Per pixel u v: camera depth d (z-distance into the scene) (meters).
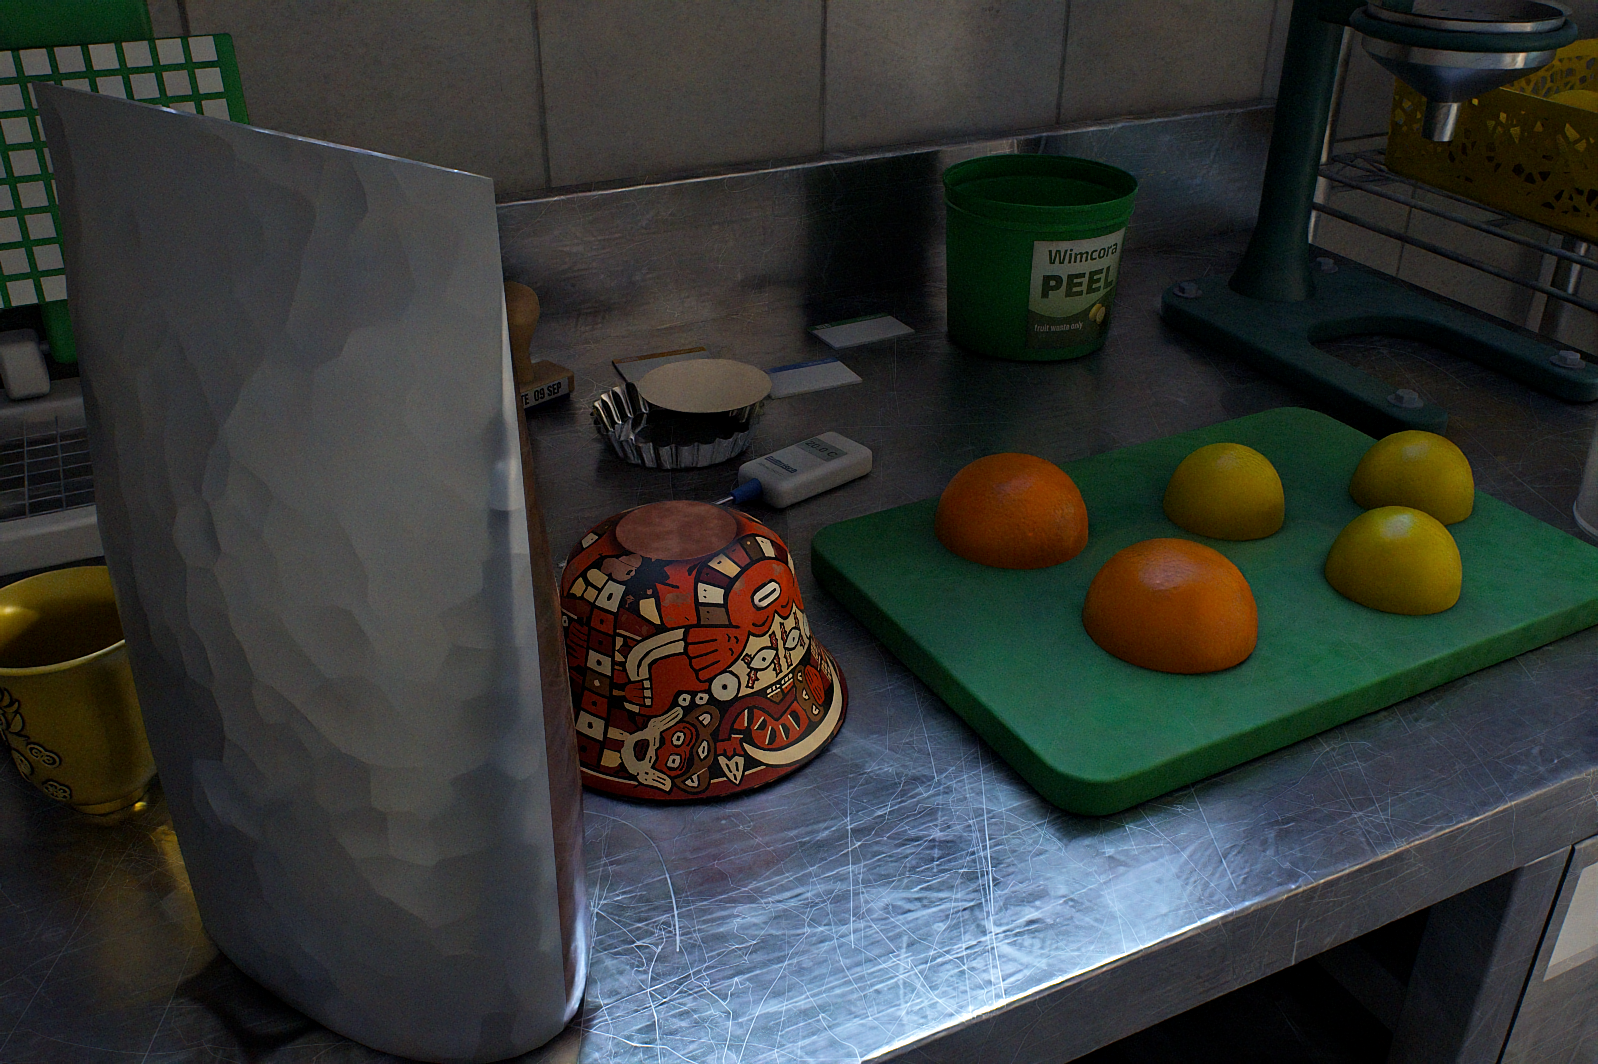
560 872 0.412
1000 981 0.466
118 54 0.620
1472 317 0.950
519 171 0.917
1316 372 0.868
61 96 0.388
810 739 0.565
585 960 0.445
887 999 0.459
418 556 0.350
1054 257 0.880
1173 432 0.830
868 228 1.009
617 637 0.536
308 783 0.387
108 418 0.400
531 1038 0.433
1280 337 0.918
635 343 0.948
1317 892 0.510
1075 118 1.090
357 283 0.341
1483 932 0.600
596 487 0.768
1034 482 0.663
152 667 0.412
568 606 0.553
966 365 0.917
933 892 0.501
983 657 0.597
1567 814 0.569
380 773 0.379
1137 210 1.110
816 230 0.992
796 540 0.718
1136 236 1.121
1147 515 0.705
